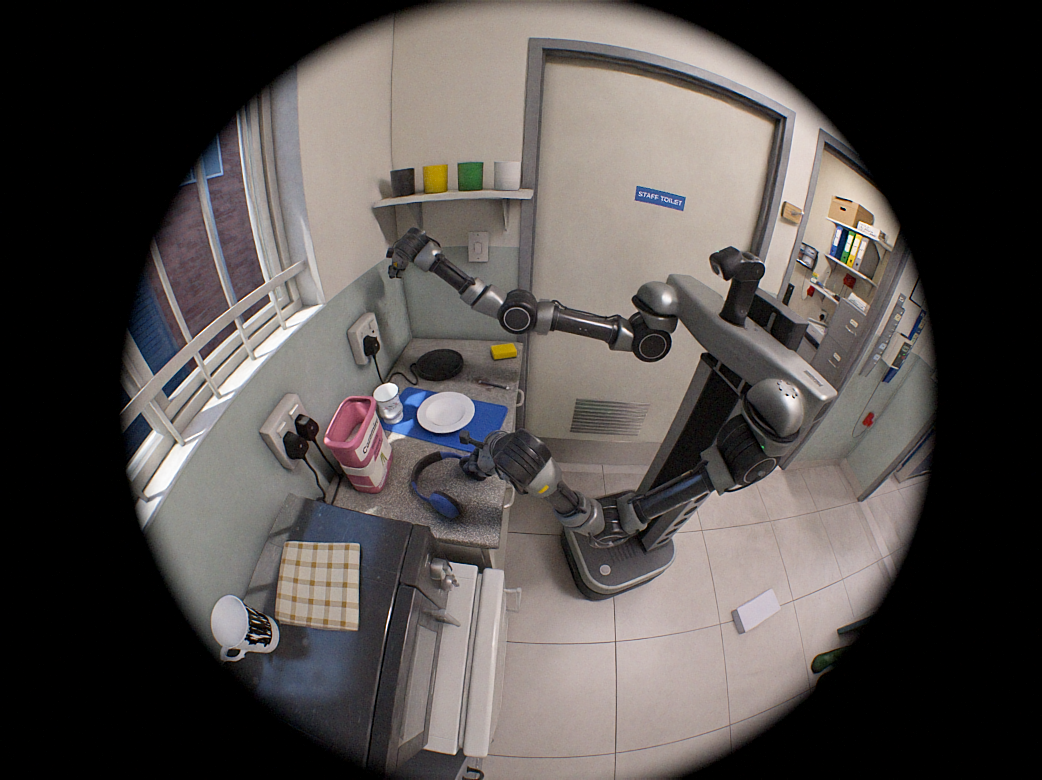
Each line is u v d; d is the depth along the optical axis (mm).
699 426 868
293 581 346
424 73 587
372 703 240
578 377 1490
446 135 760
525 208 940
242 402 420
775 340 540
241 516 394
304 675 240
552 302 814
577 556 1254
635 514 634
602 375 1473
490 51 544
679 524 1094
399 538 453
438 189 789
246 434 432
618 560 1216
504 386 1062
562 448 1839
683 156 786
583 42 505
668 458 1044
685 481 595
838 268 1812
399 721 242
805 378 435
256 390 459
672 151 782
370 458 666
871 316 1003
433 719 368
